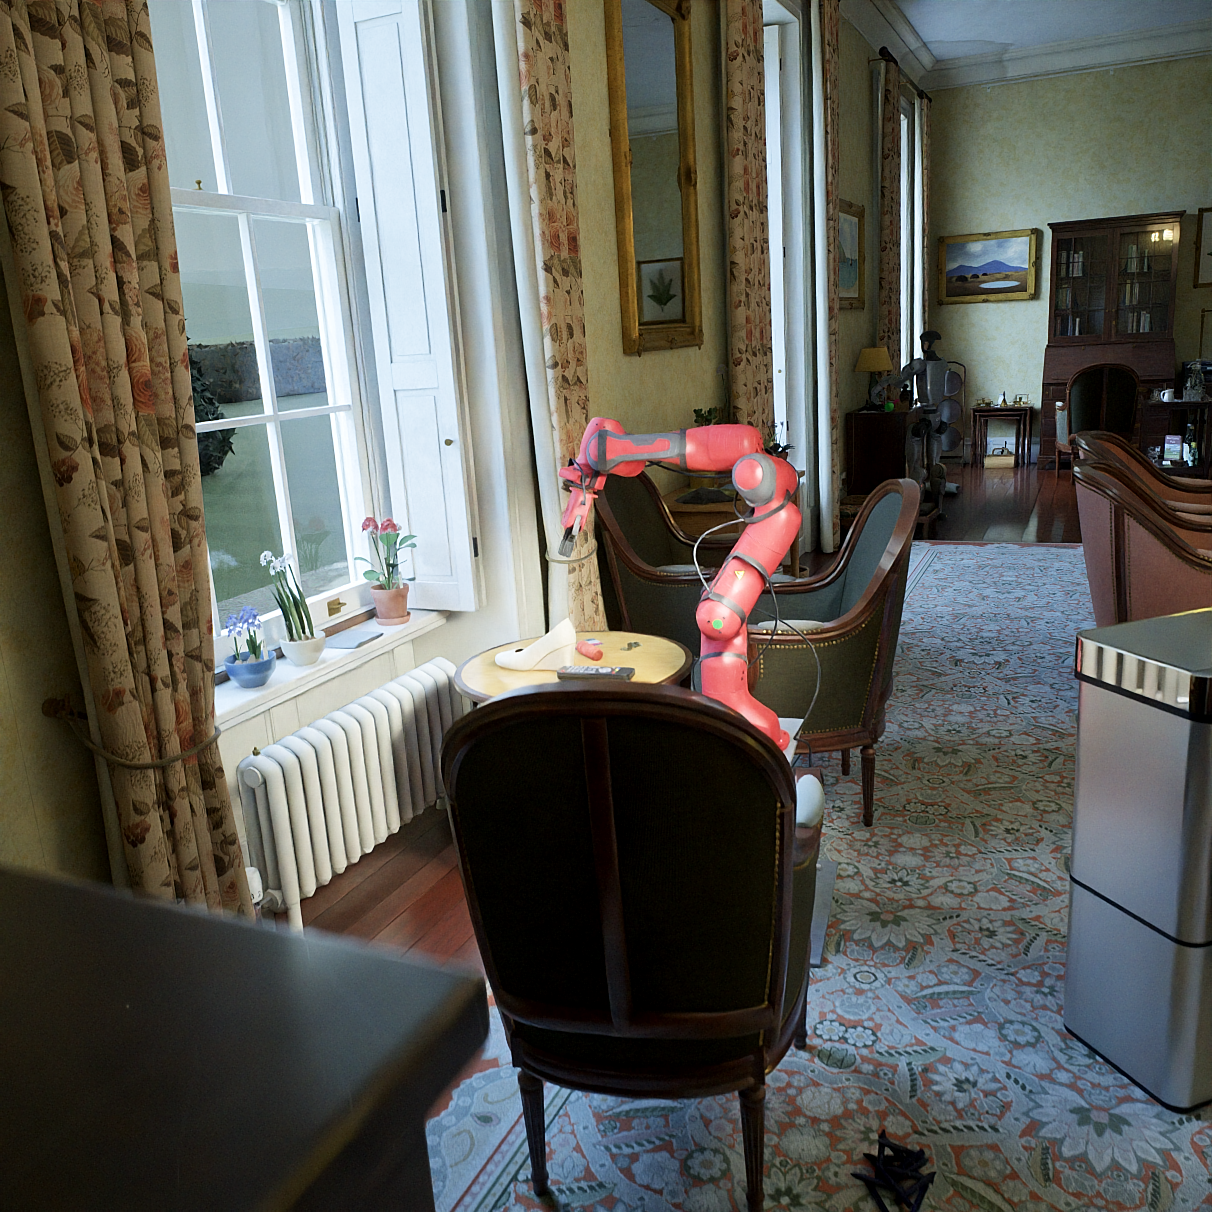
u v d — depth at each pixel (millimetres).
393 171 3129
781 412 6617
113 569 1839
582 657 2887
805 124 6336
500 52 3009
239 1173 260
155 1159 266
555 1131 1995
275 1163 262
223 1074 296
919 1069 2097
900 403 7575
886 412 7531
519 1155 1942
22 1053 310
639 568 3721
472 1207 1832
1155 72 9023
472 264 3199
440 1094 315
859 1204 1787
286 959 350
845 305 7388
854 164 7672
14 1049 313
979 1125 1943
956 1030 2204
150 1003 331
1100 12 8243
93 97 1760
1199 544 3831
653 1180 1865
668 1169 1888
